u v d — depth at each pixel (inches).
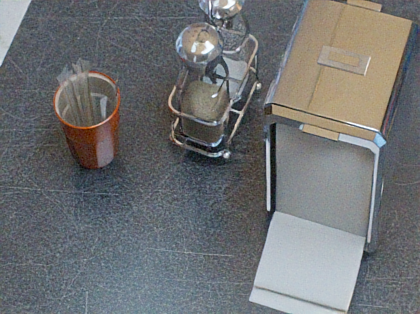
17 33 46.43
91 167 42.66
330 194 38.87
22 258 40.87
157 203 41.85
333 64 37.29
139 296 39.86
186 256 40.63
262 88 44.17
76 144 41.61
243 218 41.36
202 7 40.61
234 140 43.18
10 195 42.31
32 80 45.12
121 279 40.25
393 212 41.22
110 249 40.91
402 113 38.43
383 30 38.01
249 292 39.76
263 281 39.69
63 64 45.48
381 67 37.20
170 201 41.87
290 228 40.26
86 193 42.21
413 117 43.39
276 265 39.87
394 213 41.20
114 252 40.84
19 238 41.31
